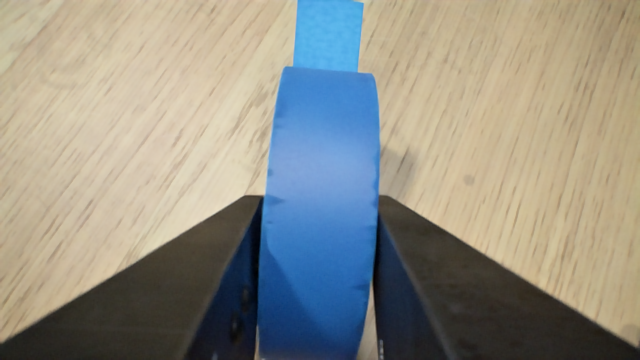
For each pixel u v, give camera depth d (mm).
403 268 76
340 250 104
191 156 237
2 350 50
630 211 246
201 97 248
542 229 239
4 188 225
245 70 256
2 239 217
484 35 275
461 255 80
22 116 237
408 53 267
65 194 226
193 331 55
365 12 274
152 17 262
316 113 113
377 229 108
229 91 251
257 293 112
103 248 220
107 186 229
